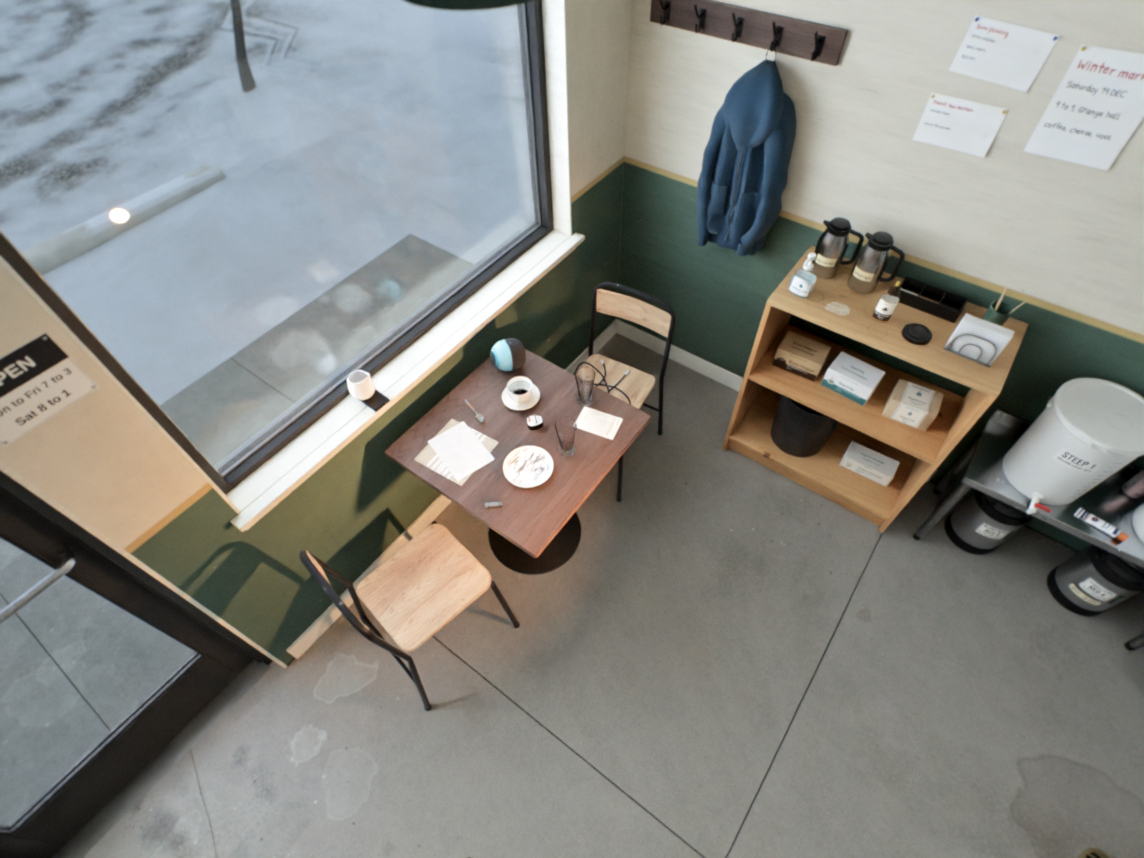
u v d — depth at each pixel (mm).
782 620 2442
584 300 2978
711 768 2131
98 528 1458
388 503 2419
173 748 2207
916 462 2694
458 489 1984
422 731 2226
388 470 2313
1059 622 2409
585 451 2064
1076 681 2275
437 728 2231
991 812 2032
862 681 2293
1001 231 1952
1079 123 1659
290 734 2231
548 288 2644
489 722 2239
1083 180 1739
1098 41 1535
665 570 2584
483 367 2314
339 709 2279
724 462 2912
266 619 2138
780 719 2221
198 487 1638
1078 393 1999
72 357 1235
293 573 2140
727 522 2716
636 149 2577
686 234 2717
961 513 2551
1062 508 2156
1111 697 2238
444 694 2302
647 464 2916
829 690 2277
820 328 2605
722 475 2867
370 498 2303
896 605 2467
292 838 2036
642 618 2461
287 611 2215
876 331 2082
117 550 1527
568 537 2676
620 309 2530
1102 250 1822
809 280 2178
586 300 2996
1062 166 1746
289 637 2300
